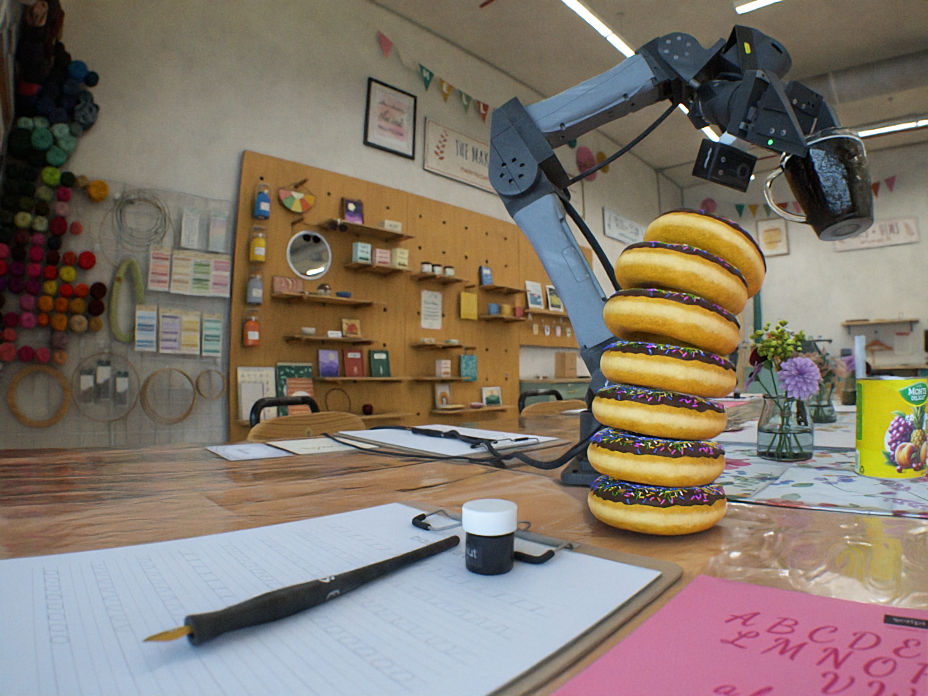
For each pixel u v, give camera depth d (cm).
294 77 300.1
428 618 20.5
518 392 433.3
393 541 30.9
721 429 34.2
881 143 517.2
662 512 31.2
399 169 360.2
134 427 229.1
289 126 298.1
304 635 18.3
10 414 186.0
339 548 29.1
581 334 56.2
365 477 53.0
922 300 499.8
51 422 196.5
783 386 53.8
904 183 513.2
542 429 98.6
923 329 498.2
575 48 407.6
